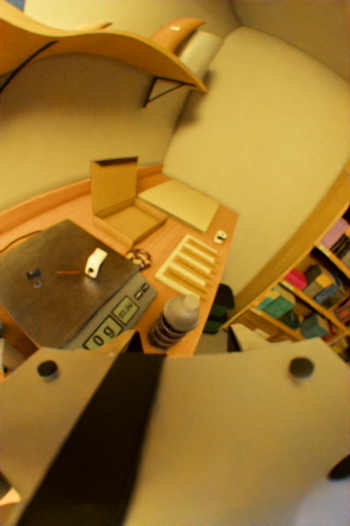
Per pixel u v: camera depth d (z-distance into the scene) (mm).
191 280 562
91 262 342
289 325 1255
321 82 367
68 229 445
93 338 311
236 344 73
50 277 333
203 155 1099
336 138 636
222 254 762
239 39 361
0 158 276
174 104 830
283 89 605
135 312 401
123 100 529
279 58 394
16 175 368
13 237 416
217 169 1121
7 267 297
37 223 491
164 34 187
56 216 546
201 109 907
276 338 1373
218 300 1318
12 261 312
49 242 391
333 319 1016
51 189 542
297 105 639
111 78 386
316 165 821
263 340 68
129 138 749
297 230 1118
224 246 817
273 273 1158
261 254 1346
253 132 883
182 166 1201
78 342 289
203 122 959
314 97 526
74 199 650
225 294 1389
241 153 995
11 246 394
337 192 745
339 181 745
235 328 84
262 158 959
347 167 670
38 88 203
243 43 396
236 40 387
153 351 378
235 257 1460
